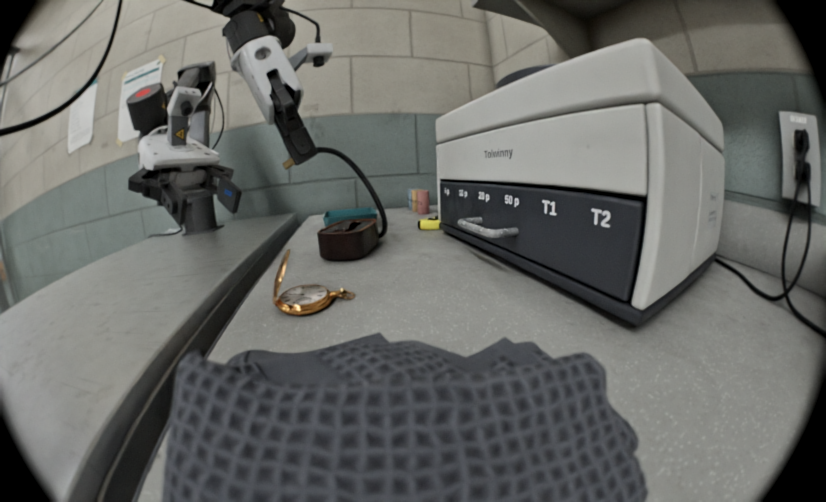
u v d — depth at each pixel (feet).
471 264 0.989
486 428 0.209
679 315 0.443
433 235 1.481
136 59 1.588
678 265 0.439
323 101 2.383
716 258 0.676
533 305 0.644
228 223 2.120
